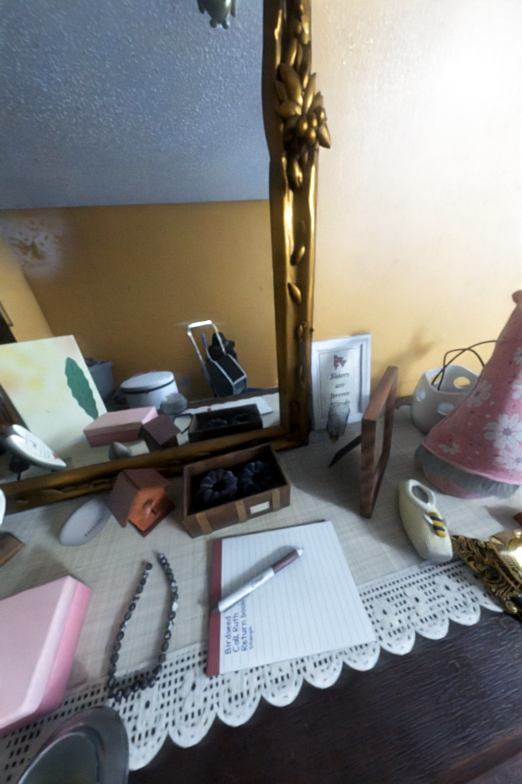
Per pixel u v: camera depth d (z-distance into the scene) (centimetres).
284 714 20.3
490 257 44.4
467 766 17.9
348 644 23.2
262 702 20.9
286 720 20.0
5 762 19.1
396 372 33.3
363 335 46.0
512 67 29.2
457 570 28.1
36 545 33.9
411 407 49.4
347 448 39.2
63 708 21.3
